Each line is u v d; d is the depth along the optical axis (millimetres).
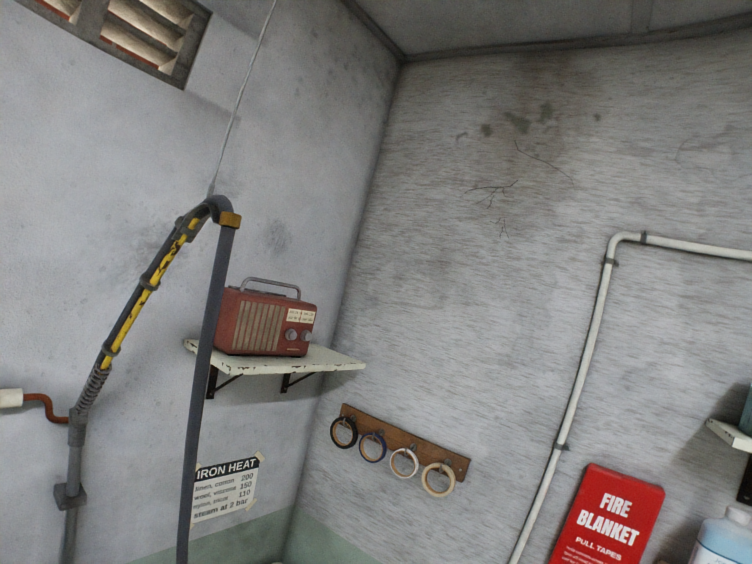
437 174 1125
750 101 681
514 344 952
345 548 1169
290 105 934
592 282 856
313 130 1017
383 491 1115
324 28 943
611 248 817
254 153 890
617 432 784
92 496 719
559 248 909
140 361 773
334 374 1266
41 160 540
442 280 1084
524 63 990
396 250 1180
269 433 1143
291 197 1017
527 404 915
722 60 713
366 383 1192
